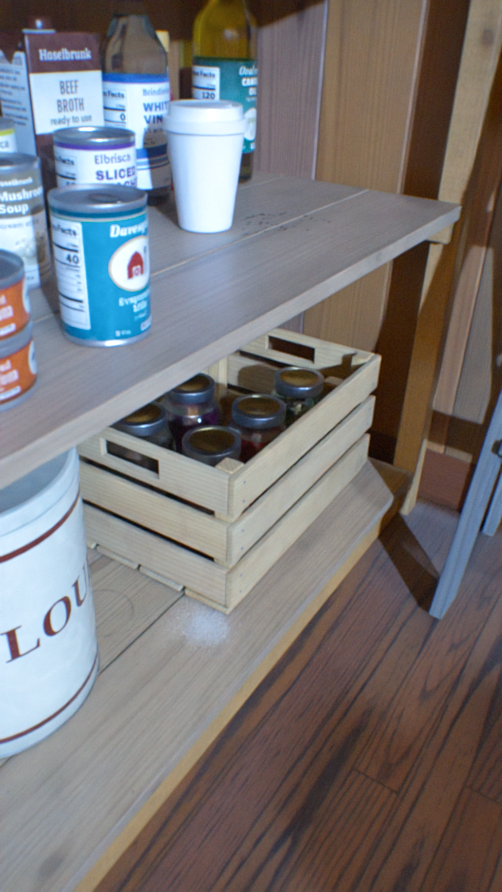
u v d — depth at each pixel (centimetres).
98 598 90.7
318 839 74.5
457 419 116.8
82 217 47.5
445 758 83.1
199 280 65.9
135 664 81.9
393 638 98.7
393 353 118.1
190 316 58.3
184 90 103.8
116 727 74.8
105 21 87.9
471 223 102.3
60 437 42.9
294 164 113.4
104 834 65.2
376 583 108.0
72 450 67.1
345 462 107.6
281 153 113.8
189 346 53.2
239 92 94.2
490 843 74.8
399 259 110.6
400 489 114.3
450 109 97.4
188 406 103.7
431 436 120.9
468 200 95.7
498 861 73.3
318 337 124.8
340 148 108.2
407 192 105.5
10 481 40.5
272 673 92.8
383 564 111.8
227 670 81.6
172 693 78.7
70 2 82.8
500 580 109.5
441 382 115.6
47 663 69.1
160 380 49.7
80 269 49.4
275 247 75.6
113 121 82.7
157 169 86.0
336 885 70.7
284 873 71.5
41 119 72.8
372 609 103.3
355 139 106.4
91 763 71.1
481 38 86.0
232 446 88.0
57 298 60.6
